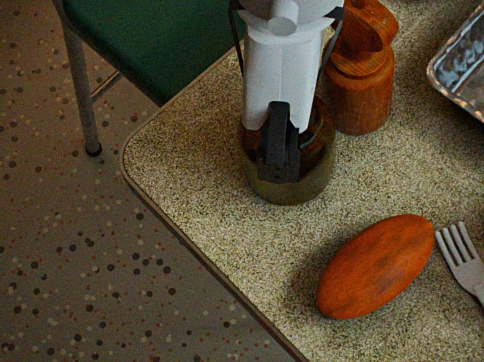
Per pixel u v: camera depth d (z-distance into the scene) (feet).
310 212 2.895
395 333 2.740
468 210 2.860
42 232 5.592
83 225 5.589
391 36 2.558
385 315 2.761
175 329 5.319
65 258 5.522
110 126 5.813
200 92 3.073
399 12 3.128
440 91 2.842
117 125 5.812
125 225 5.569
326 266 2.718
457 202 2.871
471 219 2.848
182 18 4.188
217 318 5.325
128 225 5.568
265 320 2.786
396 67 3.054
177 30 4.167
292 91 2.373
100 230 5.569
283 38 2.280
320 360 2.728
